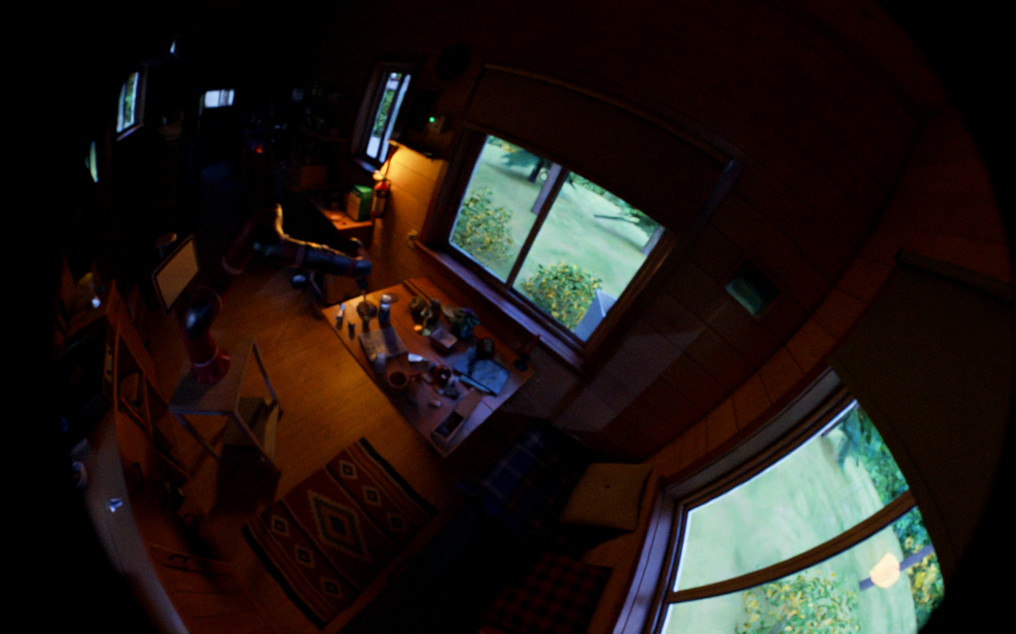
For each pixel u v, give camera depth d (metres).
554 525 1.155
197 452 0.720
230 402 0.622
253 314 1.534
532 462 1.382
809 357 0.660
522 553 1.000
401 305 1.417
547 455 1.465
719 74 0.588
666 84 0.708
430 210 1.470
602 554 0.980
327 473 1.179
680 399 1.189
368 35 1.136
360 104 1.427
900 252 0.302
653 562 0.716
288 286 1.918
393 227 1.711
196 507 0.512
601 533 1.151
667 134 0.785
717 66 0.573
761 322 0.890
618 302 1.304
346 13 1.093
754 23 0.381
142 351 0.553
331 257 0.753
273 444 1.009
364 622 0.513
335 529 0.988
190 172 1.695
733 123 0.660
